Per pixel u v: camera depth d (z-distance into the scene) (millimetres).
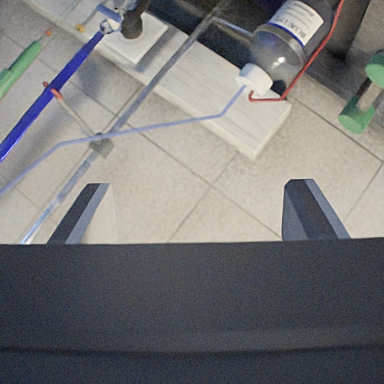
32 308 67
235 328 63
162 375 59
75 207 126
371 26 639
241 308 66
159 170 781
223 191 767
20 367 60
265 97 738
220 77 750
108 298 69
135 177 782
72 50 837
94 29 784
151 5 844
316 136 773
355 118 650
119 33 769
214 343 62
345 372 58
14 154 806
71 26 790
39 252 80
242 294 69
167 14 837
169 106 802
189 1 823
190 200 768
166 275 74
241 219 756
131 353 62
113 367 60
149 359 61
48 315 66
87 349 62
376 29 637
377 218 740
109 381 58
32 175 796
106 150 697
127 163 787
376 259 75
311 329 62
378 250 78
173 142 789
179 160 782
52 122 812
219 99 743
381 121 750
